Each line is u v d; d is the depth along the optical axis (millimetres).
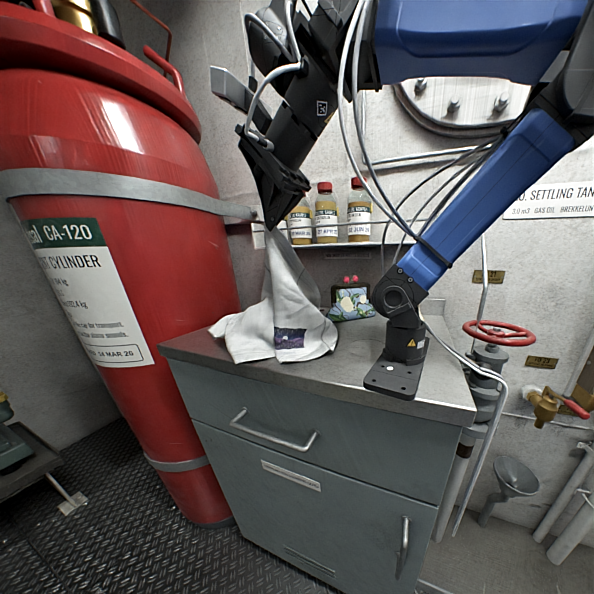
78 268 378
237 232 709
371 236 567
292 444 306
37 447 802
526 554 670
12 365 902
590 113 153
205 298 526
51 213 342
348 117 484
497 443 661
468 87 378
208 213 512
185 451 583
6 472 689
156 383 494
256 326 359
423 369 303
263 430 385
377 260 585
